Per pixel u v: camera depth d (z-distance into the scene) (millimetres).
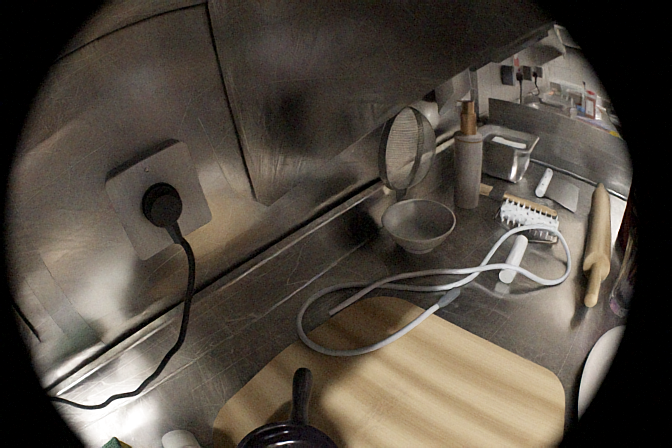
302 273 424
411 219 490
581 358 212
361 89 154
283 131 238
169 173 228
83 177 209
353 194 477
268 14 169
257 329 379
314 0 135
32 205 170
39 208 178
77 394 220
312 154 224
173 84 241
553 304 296
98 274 248
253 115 262
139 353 283
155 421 259
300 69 181
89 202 222
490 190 544
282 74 198
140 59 205
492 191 536
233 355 346
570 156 550
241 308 371
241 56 225
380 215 502
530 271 357
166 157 221
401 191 522
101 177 224
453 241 454
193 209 256
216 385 308
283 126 234
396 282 407
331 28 141
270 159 280
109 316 267
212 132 293
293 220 413
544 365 233
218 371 326
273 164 280
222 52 245
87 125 194
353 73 151
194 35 230
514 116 647
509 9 66
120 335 283
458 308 344
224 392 299
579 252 350
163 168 223
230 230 352
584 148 498
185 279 329
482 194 555
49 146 169
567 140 537
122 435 232
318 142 210
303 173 247
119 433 234
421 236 459
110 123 211
